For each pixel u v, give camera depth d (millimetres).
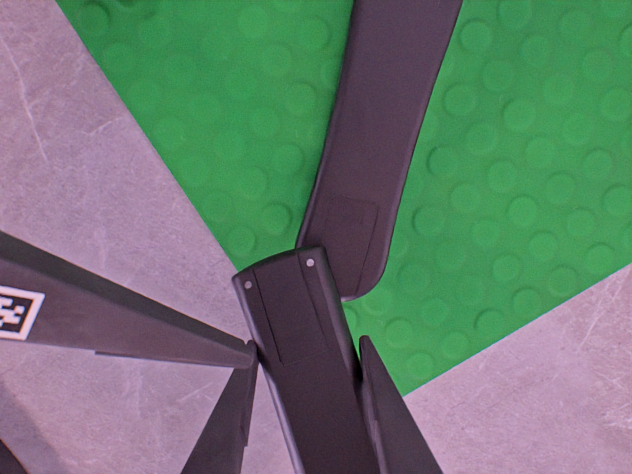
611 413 270
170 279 262
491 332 259
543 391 268
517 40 236
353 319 259
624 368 265
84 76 246
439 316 258
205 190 250
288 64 239
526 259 253
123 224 258
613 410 269
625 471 275
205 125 245
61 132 251
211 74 241
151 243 259
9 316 90
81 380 272
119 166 253
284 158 247
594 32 234
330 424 177
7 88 247
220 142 246
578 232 250
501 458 275
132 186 254
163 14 237
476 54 237
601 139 242
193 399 272
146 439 277
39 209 257
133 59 240
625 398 268
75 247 260
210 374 270
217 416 156
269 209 251
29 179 255
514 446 274
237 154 247
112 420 275
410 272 255
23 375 272
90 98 248
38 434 278
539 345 264
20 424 277
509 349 265
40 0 240
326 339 188
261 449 277
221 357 126
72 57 245
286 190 249
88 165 253
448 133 243
